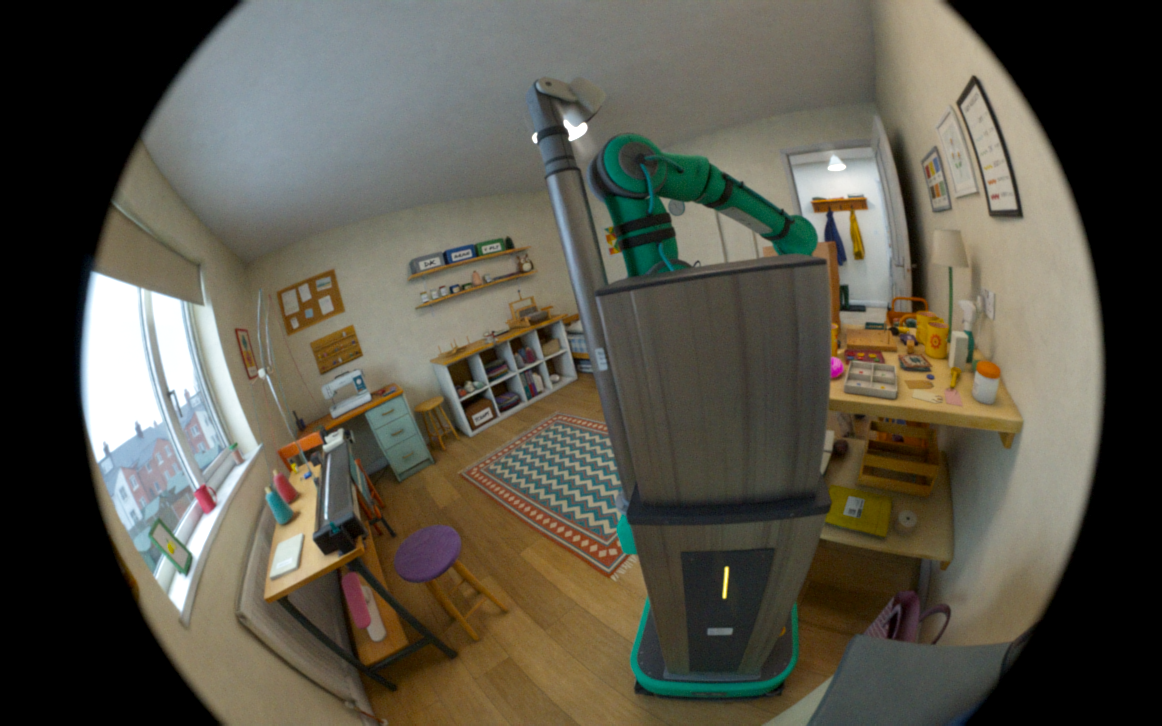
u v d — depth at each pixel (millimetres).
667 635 475
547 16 715
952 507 554
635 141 368
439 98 1119
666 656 525
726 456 312
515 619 1096
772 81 1324
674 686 552
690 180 421
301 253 1975
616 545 1420
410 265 2740
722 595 378
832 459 1103
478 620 1098
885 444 970
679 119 2096
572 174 377
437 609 1157
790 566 325
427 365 3021
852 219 3407
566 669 841
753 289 245
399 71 764
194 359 748
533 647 952
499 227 3407
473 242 3219
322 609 813
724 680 520
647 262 436
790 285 233
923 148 662
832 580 851
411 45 633
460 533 1701
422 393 3003
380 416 2260
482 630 1044
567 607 1132
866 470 947
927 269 1175
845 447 1073
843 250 3727
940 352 578
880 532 669
